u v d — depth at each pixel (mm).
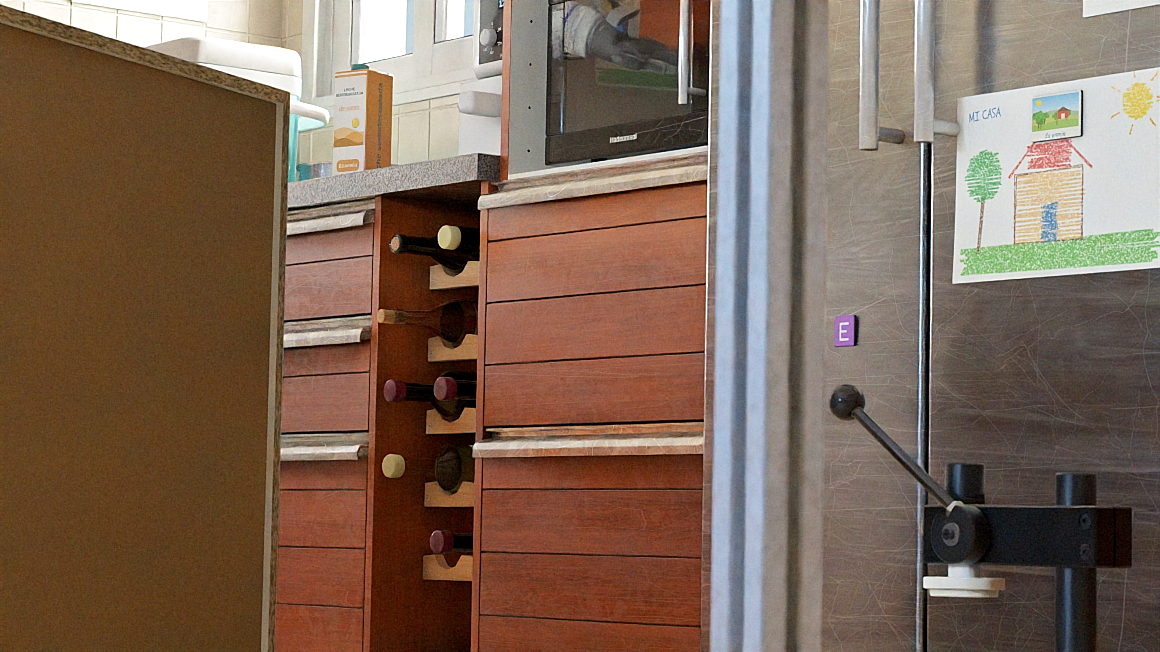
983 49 3070
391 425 4213
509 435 3959
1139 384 2869
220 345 3091
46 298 2794
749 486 1395
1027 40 3021
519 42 4035
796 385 1410
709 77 3430
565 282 3855
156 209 2978
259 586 3160
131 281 2933
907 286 3138
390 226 4229
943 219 3101
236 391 3120
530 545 3879
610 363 3767
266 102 3189
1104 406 2903
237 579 3117
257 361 3163
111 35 5339
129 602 2921
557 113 3989
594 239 3811
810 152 1417
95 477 2867
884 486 3146
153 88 2976
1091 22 2951
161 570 2977
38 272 2782
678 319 3663
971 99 3080
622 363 3747
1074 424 2934
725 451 1412
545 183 3931
